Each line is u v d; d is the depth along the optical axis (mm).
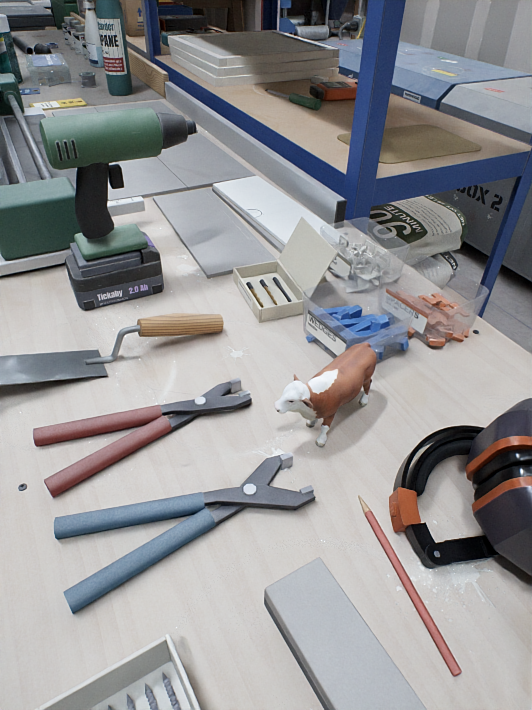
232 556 412
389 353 594
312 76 1435
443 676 349
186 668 349
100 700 328
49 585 391
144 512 423
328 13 7524
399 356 611
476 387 572
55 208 698
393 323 612
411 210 1219
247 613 378
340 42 3240
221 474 474
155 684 339
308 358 605
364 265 708
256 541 423
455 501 457
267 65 1419
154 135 586
